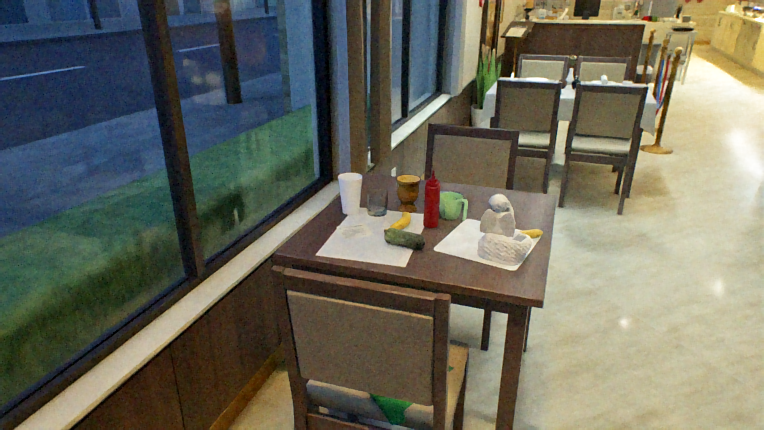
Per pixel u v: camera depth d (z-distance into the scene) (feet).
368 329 4.226
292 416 6.880
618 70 15.944
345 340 4.375
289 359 4.720
